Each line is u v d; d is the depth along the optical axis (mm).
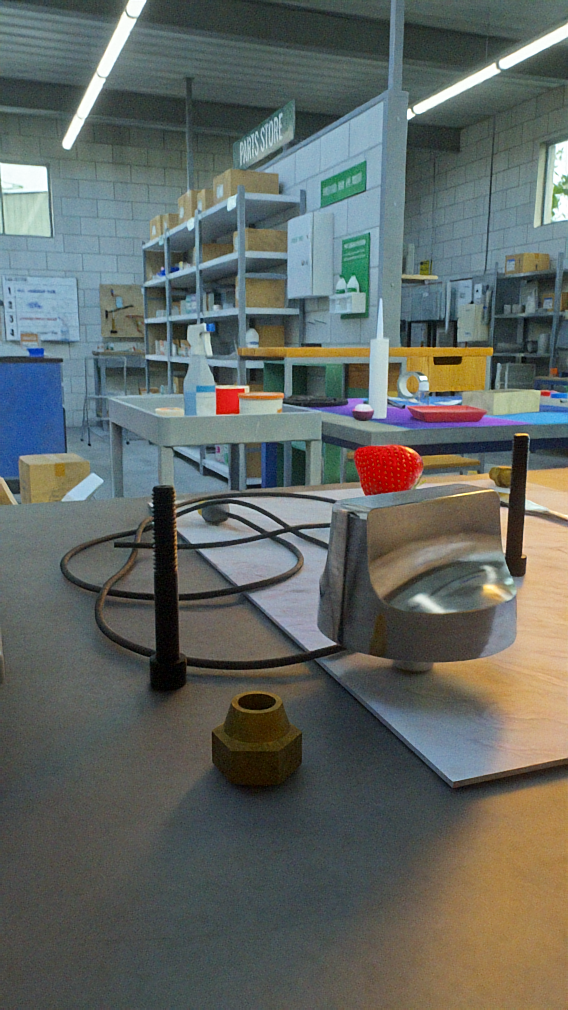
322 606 260
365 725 235
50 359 5305
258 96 8097
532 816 191
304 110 8546
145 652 281
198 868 172
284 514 509
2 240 8986
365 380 3727
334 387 4244
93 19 5546
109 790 201
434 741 220
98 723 236
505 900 163
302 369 5199
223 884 167
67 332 9331
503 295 8435
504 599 246
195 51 6865
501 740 221
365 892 165
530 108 8182
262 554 413
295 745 207
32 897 163
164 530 249
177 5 5683
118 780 206
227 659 284
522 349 8194
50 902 162
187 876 169
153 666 258
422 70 7310
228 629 313
